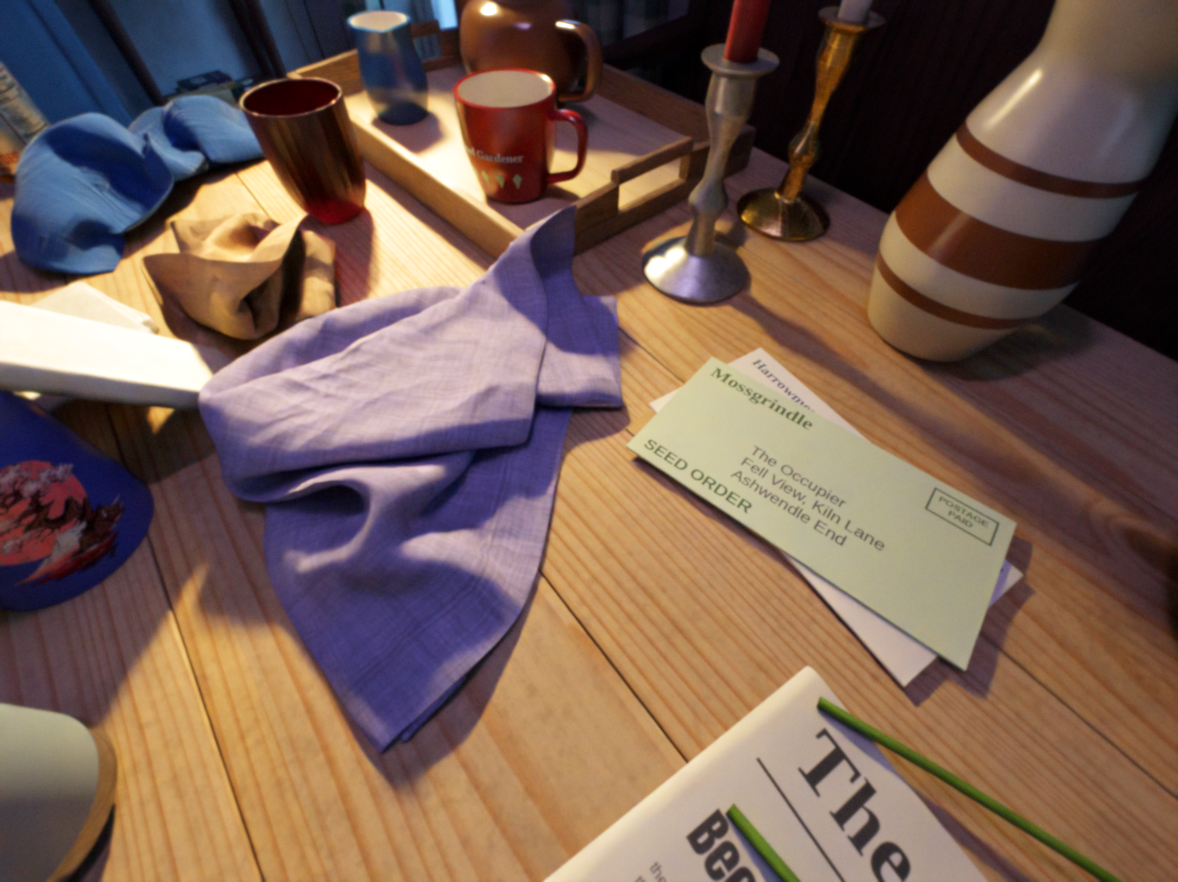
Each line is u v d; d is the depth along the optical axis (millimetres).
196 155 500
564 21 515
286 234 368
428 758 232
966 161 300
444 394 324
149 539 292
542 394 335
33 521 234
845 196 534
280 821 217
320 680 250
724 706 248
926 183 328
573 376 351
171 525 296
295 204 497
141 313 380
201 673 250
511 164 447
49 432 242
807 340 402
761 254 469
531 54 525
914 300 350
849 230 496
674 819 216
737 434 337
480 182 481
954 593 277
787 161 1039
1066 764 237
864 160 923
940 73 774
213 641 259
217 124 515
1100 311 771
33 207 409
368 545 241
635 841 211
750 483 315
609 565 289
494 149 436
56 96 1586
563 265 429
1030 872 213
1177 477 335
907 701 251
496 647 261
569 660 258
